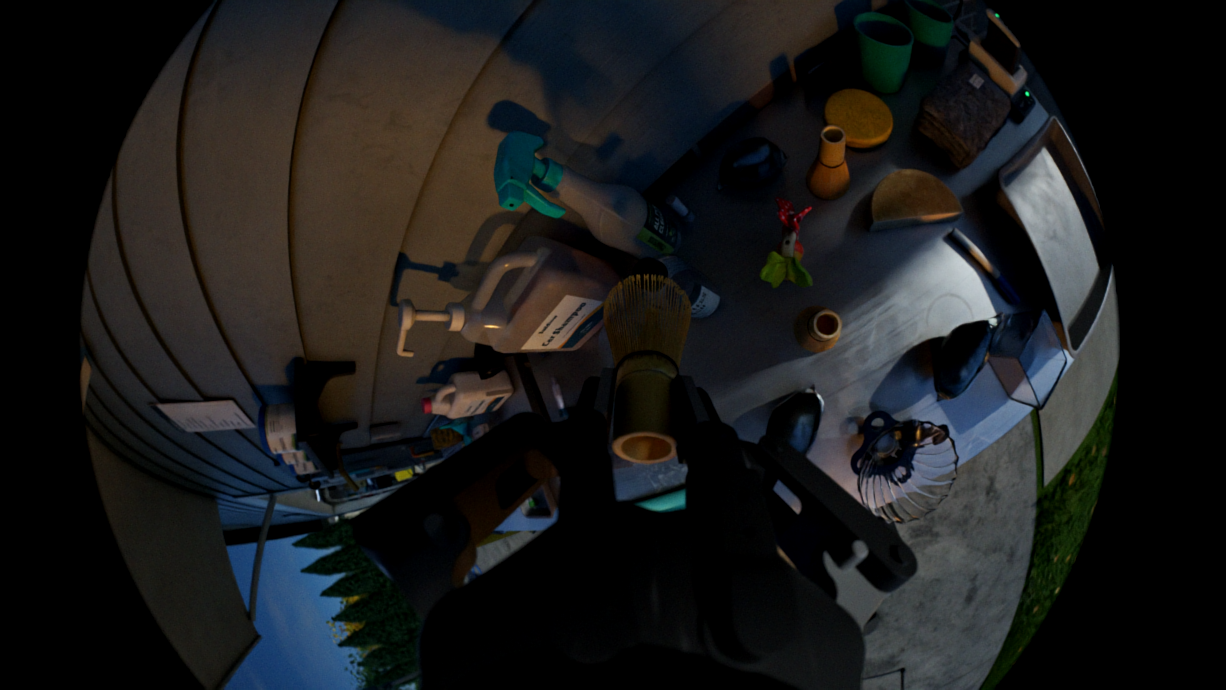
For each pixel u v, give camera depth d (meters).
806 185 0.283
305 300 0.285
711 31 0.187
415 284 0.389
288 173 0.143
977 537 0.330
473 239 0.366
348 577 4.812
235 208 0.121
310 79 0.092
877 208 0.210
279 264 0.210
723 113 0.304
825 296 0.284
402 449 1.173
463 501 0.054
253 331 0.249
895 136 0.184
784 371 0.322
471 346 0.651
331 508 3.788
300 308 0.290
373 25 0.087
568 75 0.209
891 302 0.229
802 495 0.057
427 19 0.106
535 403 0.699
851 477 0.258
